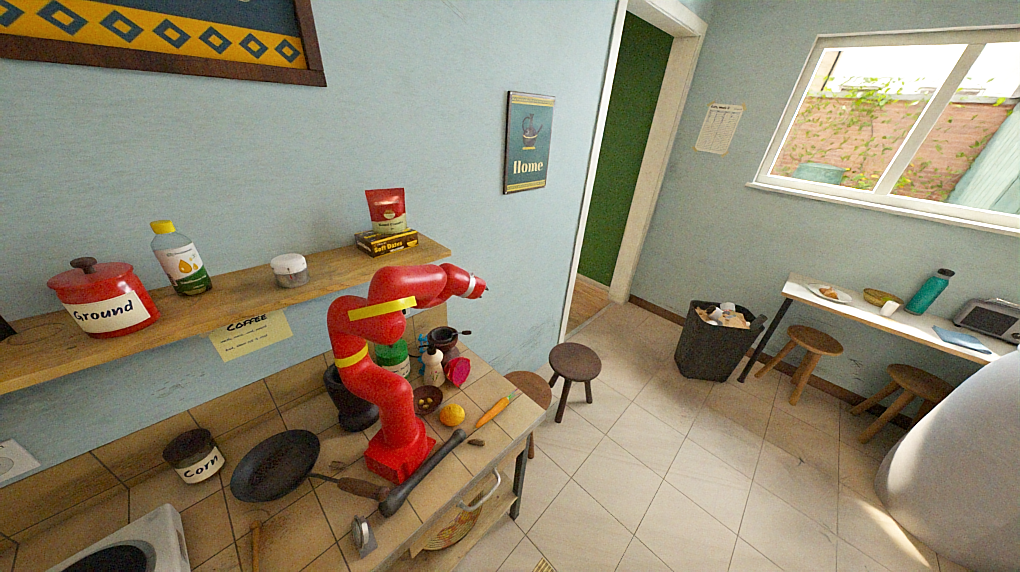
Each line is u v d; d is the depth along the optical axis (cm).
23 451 59.4
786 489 156.5
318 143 74.6
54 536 65.4
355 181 83.8
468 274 86.9
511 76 106.5
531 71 111.7
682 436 178.2
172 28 52.9
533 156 127.7
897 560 133.9
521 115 114.6
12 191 48.6
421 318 119.1
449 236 114.2
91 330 49.8
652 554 129.1
